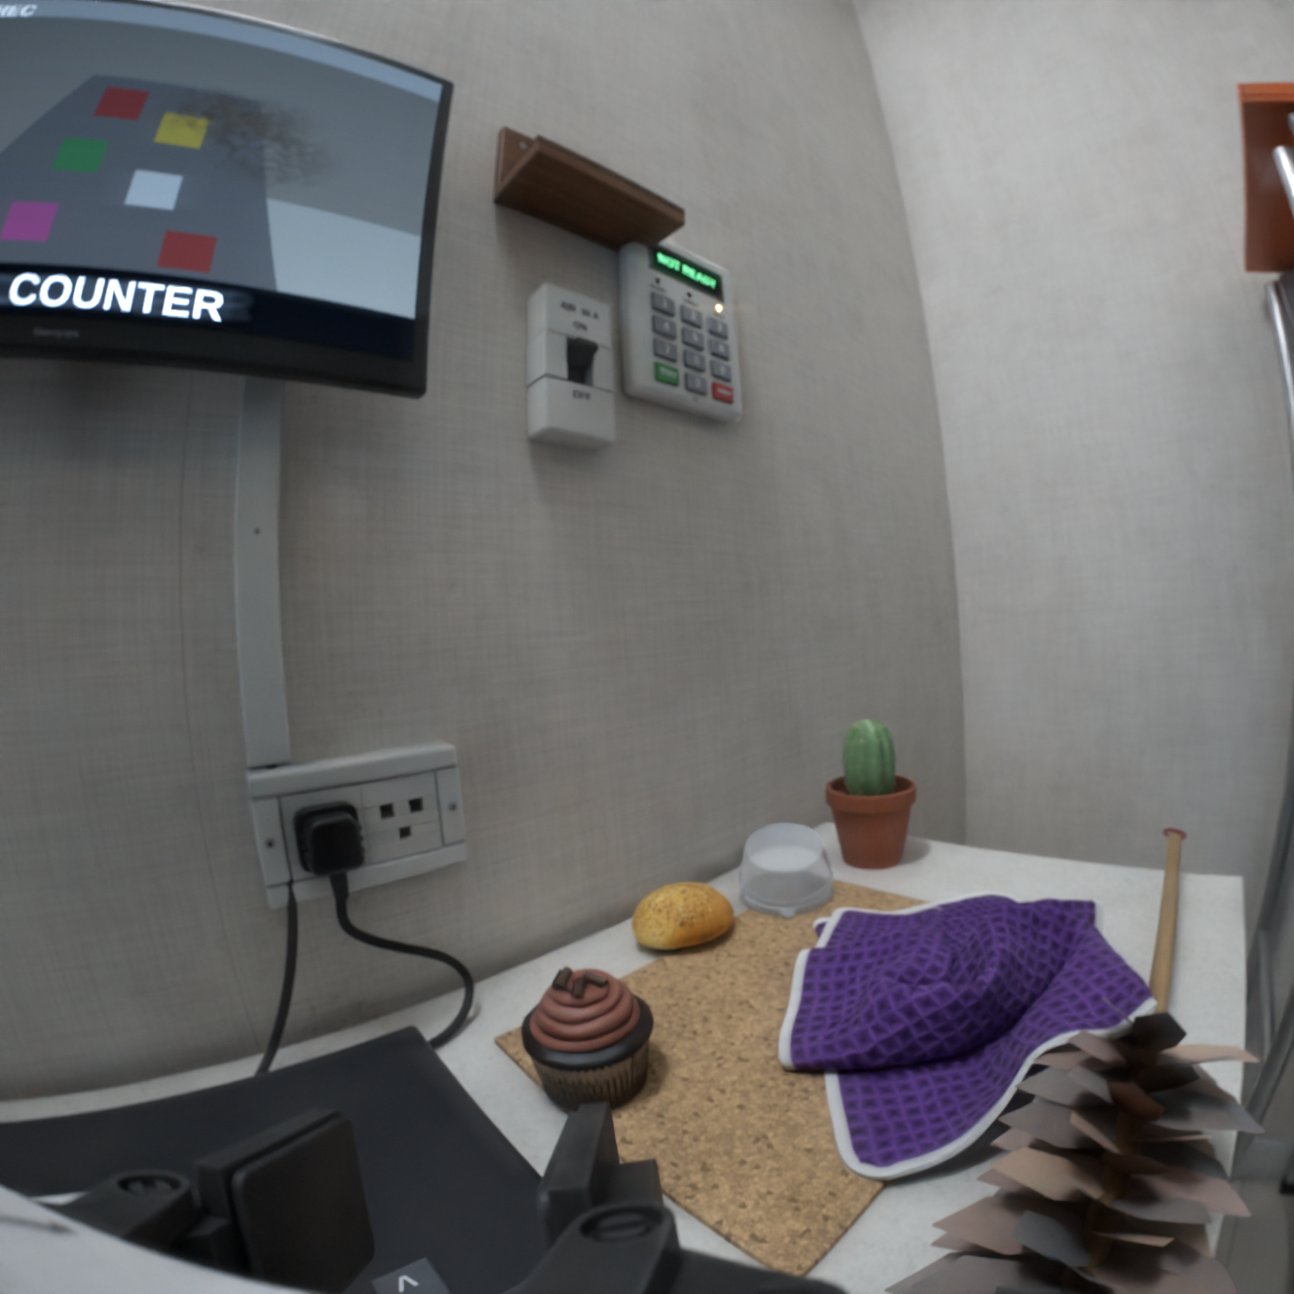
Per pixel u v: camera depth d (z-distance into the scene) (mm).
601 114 486
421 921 347
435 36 357
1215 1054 151
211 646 273
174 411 258
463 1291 105
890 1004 252
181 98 192
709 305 547
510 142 404
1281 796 600
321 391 320
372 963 320
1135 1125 143
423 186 305
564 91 454
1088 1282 90
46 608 208
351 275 277
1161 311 732
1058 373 860
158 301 205
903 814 507
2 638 189
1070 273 824
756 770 594
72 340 177
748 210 645
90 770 220
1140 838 794
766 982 342
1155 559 778
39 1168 85
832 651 706
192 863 254
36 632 204
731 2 666
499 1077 260
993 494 956
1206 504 719
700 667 545
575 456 458
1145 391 767
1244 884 673
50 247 160
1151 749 787
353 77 263
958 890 447
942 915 383
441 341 378
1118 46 675
